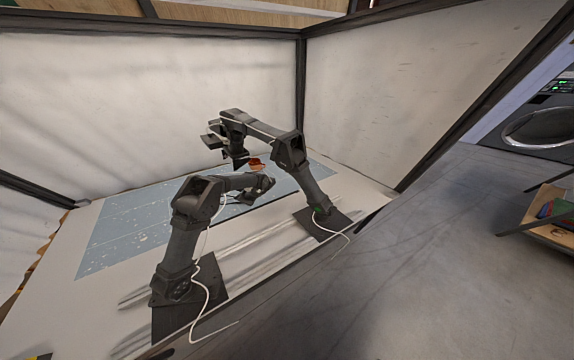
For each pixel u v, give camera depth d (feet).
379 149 2.502
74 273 1.702
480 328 2.655
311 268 3.537
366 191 2.639
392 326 2.711
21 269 1.714
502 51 1.220
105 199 2.688
